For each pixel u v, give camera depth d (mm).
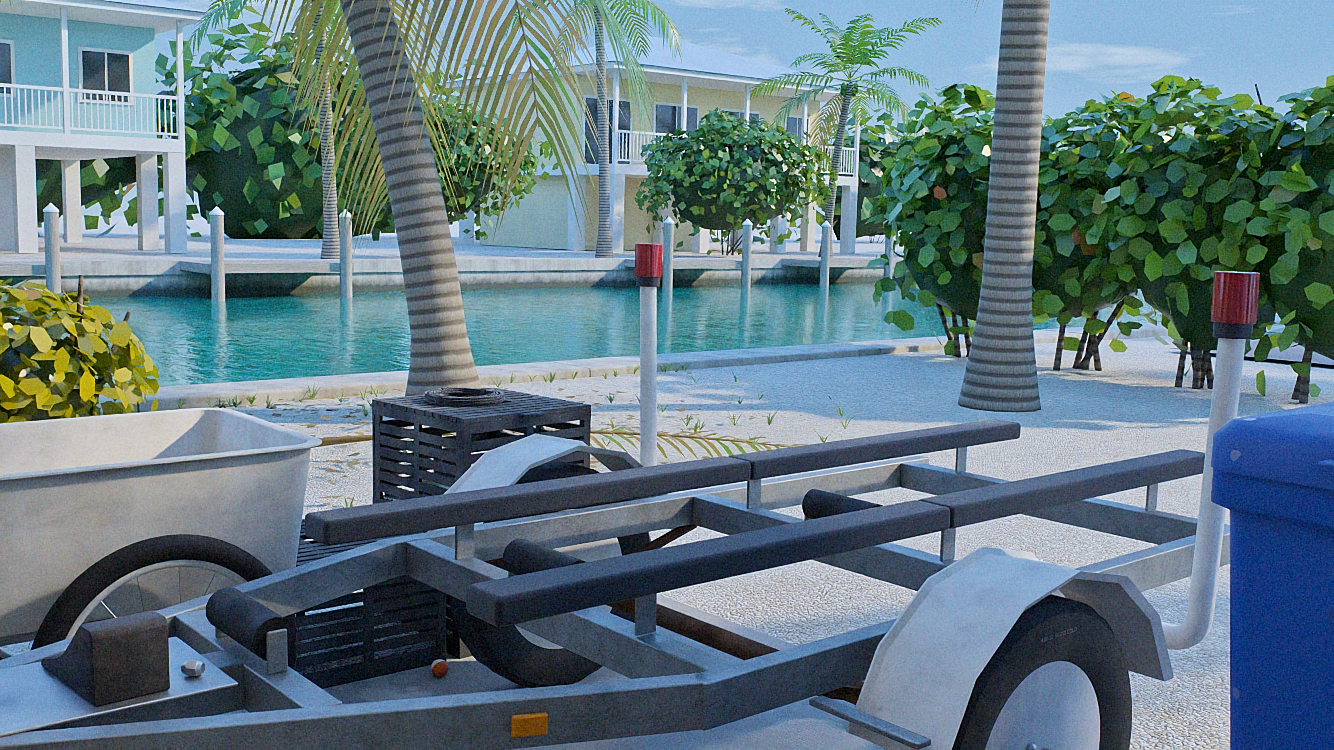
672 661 1921
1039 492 2586
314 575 2328
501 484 2843
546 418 3297
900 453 3138
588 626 2081
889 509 2373
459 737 1705
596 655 2069
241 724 1618
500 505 2404
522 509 2437
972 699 1867
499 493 2434
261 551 2573
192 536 2383
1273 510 1481
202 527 2483
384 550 2497
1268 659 1528
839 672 1979
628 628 2038
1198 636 2169
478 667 3141
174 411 2964
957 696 1819
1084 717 2082
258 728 1624
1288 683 1513
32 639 2347
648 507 2935
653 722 1787
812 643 1979
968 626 1894
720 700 1819
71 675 1697
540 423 3284
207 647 1944
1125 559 2521
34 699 1667
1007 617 1872
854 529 2234
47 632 2227
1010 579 1972
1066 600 2016
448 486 3386
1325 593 1465
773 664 1883
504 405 3349
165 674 1704
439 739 1697
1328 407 1607
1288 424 1493
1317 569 1469
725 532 2937
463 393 3482
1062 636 1987
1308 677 1493
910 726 1851
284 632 1803
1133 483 2815
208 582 2514
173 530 2447
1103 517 3031
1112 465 2861
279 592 2253
